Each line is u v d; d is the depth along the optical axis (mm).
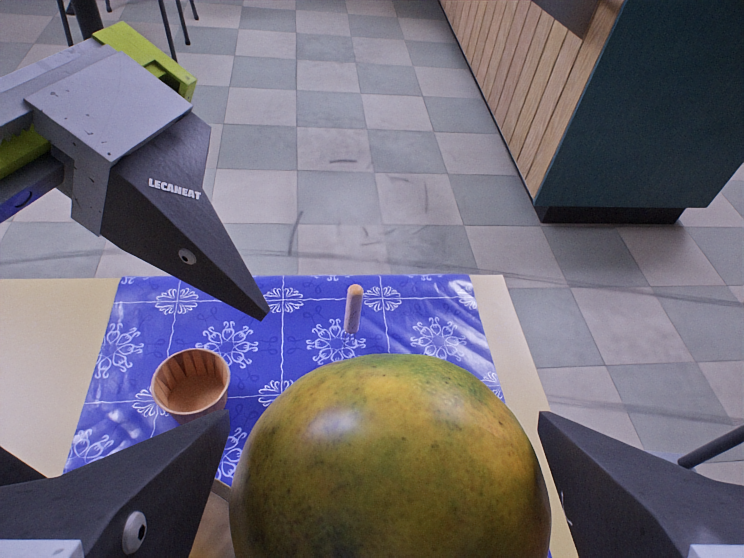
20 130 138
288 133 2126
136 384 518
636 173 1736
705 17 1340
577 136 1590
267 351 561
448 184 2018
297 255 1672
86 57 154
